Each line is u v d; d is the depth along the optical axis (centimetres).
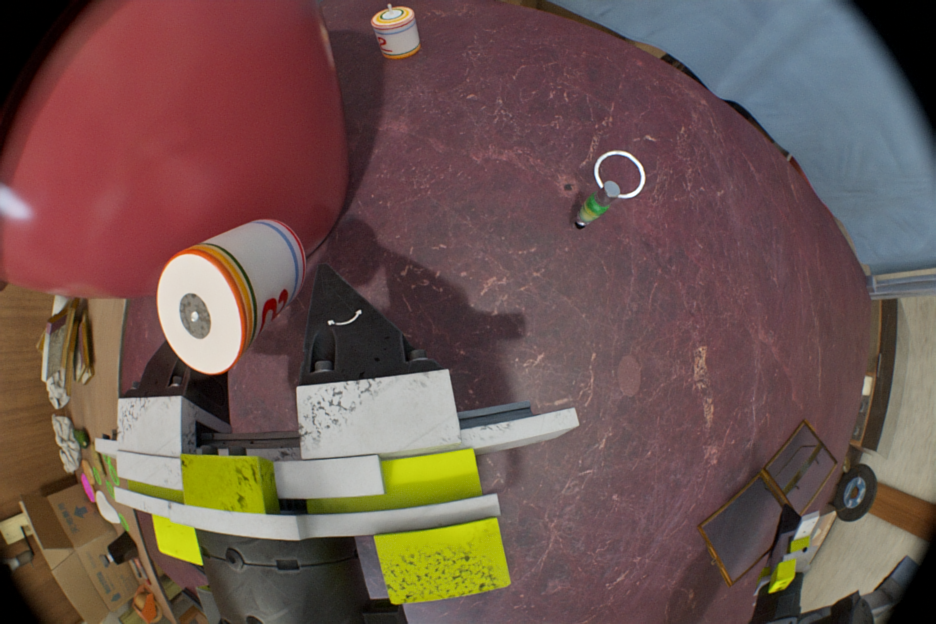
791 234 24.0
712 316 24.7
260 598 5.1
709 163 24.4
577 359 25.2
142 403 7.4
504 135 25.2
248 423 26.3
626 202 24.9
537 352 25.3
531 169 25.2
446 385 9.3
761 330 24.5
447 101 25.3
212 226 11.5
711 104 24.1
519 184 25.2
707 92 24.1
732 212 24.4
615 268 25.0
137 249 8.1
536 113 25.0
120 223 6.3
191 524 5.4
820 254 23.6
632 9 18.8
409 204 25.5
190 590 27.7
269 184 13.1
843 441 23.4
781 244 24.1
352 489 7.7
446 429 8.8
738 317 24.6
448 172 25.4
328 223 23.3
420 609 26.0
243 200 12.2
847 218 20.7
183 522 5.3
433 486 8.9
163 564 27.9
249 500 6.2
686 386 24.9
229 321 8.0
